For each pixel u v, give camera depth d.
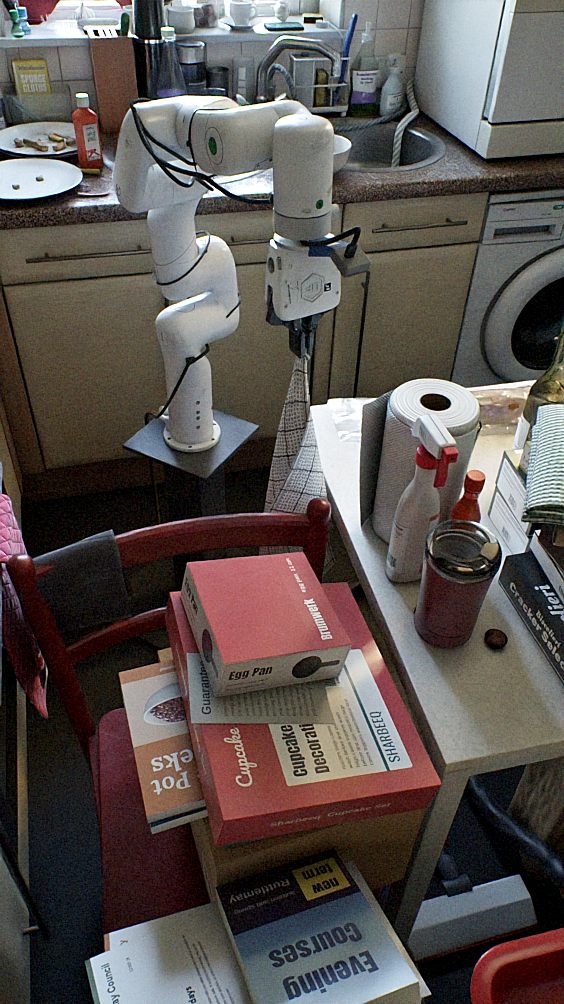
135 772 1.204
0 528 1.222
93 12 2.184
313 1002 0.726
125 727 1.262
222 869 0.869
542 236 2.114
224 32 2.122
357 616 1.052
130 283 1.892
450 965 1.420
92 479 2.321
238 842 0.873
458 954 1.434
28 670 1.412
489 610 1.093
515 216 2.056
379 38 2.239
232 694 0.902
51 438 2.127
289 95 2.275
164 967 0.821
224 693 0.894
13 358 1.941
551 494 0.984
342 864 0.906
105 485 2.350
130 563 1.156
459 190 1.927
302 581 0.990
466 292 2.177
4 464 1.856
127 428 2.172
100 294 1.889
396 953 0.770
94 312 1.916
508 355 2.311
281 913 0.841
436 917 1.437
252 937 0.812
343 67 2.192
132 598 2.034
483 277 2.168
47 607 1.109
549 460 1.025
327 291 1.047
